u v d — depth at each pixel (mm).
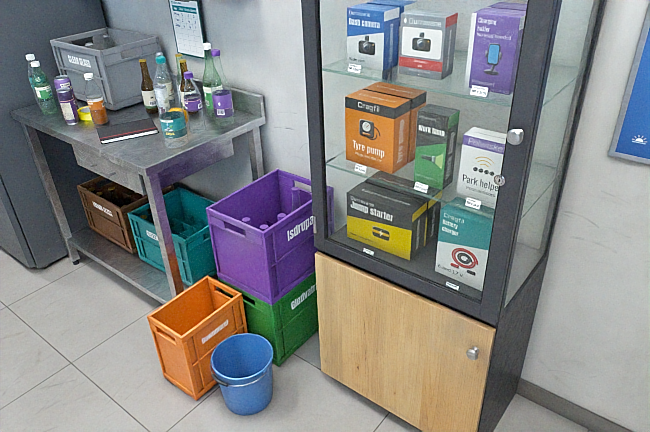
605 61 1333
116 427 1935
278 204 2291
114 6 2570
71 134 2109
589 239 1562
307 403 1995
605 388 1751
